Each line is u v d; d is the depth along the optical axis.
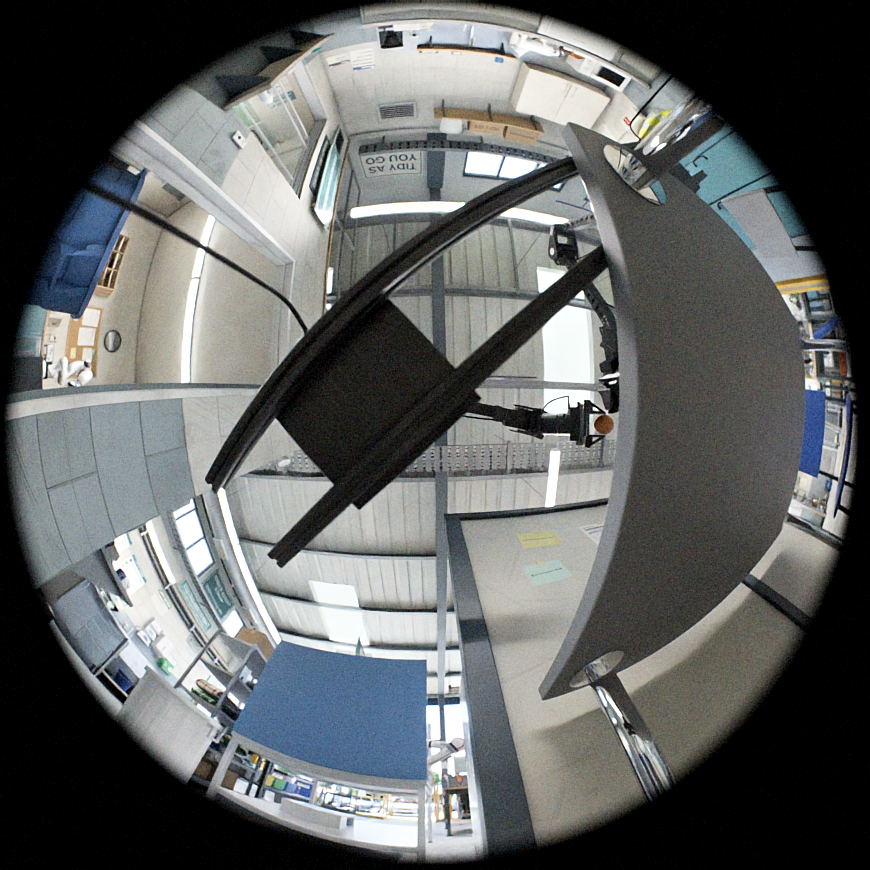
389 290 0.168
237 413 0.961
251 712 0.612
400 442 0.176
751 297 0.121
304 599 4.098
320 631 4.296
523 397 3.589
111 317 1.147
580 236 3.087
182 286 1.677
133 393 0.394
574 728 0.162
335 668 1.180
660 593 0.176
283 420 0.189
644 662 0.231
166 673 1.013
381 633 4.278
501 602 0.515
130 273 1.226
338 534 3.889
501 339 0.163
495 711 0.230
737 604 0.195
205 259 1.648
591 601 0.177
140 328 1.704
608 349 0.539
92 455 0.235
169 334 1.757
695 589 0.184
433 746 0.954
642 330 0.136
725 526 0.169
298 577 4.030
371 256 3.254
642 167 0.089
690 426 0.147
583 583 0.527
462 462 2.918
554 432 0.588
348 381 0.185
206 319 1.765
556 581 0.559
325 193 1.409
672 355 0.139
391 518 3.858
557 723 0.183
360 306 0.158
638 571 0.167
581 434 0.531
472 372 0.169
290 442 1.475
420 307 3.386
